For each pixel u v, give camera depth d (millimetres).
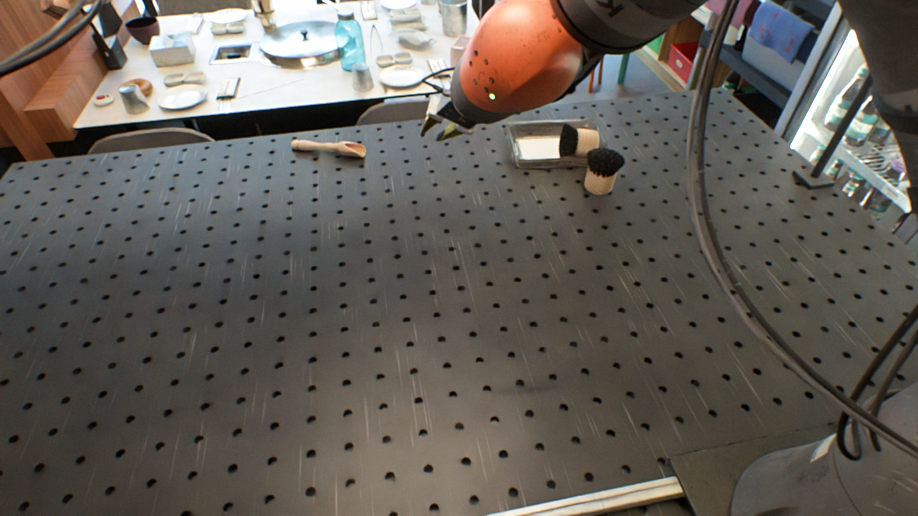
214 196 1090
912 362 786
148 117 1605
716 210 1043
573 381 769
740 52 2413
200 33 2066
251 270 936
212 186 1115
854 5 296
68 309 876
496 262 945
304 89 1724
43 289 908
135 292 905
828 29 1680
